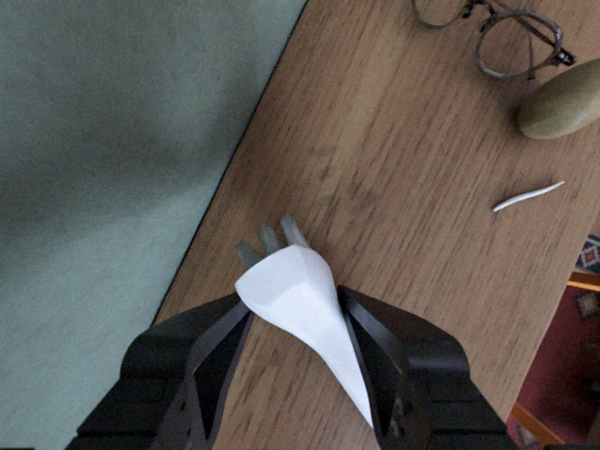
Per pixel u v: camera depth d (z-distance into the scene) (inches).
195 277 6.72
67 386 4.64
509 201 6.38
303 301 4.17
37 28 2.15
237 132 6.62
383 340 3.02
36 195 2.72
